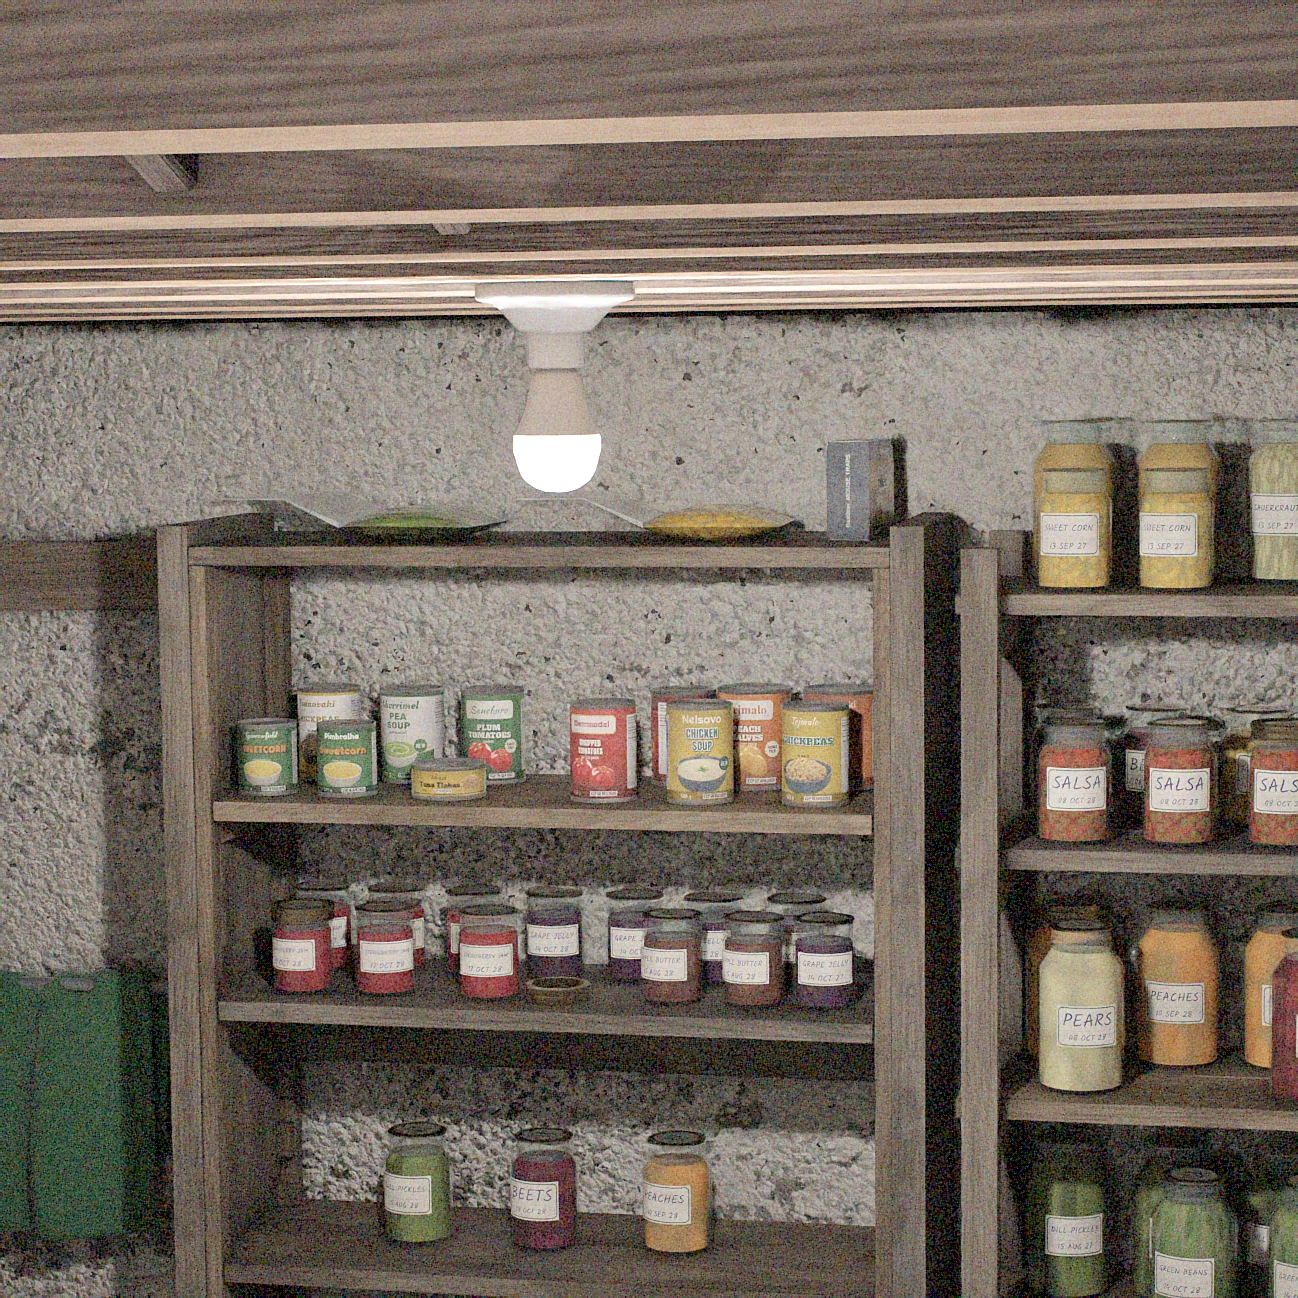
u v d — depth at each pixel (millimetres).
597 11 731
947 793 3423
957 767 3512
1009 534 3408
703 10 726
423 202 1160
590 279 1997
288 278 2018
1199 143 1098
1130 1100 3175
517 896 3626
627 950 3453
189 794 3363
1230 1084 3240
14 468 3719
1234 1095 3191
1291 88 700
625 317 3541
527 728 3612
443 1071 3671
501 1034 3608
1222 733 3445
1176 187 1101
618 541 3332
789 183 1130
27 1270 3812
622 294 2051
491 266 1990
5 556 3704
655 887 3591
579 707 3316
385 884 3561
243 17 749
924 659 3183
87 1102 3682
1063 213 1512
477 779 3363
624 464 3556
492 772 3469
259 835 3583
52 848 3745
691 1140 3431
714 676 3559
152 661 3703
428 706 3478
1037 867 3154
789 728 3274
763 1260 3399
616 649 3580
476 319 3586
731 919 3312
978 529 3477
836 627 3523
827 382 3497
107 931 3740
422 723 3476
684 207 1140
